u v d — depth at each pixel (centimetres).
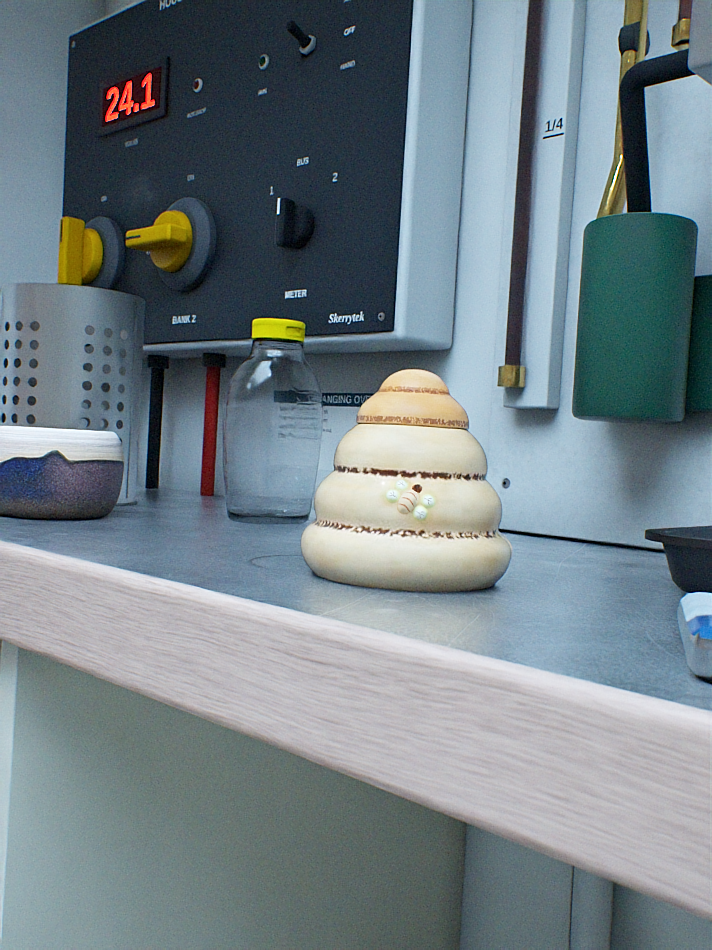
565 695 24.3
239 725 33.2
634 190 60.7
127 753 54.4
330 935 67.8
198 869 58.7
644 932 68.7
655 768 22.6
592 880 66.9
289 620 31.6
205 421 98.3
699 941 66.0
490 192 79.2
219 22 92.5
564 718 24.3
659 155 67.5
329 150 81.7
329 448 91.3
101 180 106.7
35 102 114.5
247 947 62.1
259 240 87.9
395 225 76.4
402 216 76.3
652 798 22.6
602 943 67.1
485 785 25.9
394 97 76.7
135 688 37.6
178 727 56.9
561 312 71.9
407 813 73.4
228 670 33.6
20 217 113.9
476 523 43.3
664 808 22.4
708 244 64.9
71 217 102.9
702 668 28.1
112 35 105.5
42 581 42.7
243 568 46.8
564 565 55.9
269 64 87.3
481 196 79.8
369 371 88.2
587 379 60.9
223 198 91.7
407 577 41.9
